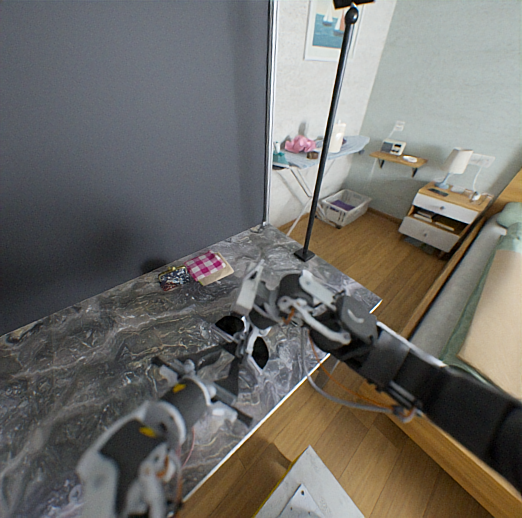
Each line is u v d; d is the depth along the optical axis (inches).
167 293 27.00
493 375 26.16
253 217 37.16
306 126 71.94
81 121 17.93
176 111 21.82
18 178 17.36
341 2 16.36
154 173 23.55
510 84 60.04
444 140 75.17
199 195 28.41
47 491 14.29
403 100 79.05
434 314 40.67
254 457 38.46
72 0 14.64
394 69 77.33
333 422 42.41
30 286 21.76
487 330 30.03
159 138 22.12
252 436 40.66
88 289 25.63
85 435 16.48
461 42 63.44
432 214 78.18
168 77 20.01
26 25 14.04
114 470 7.17
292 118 66.27
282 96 59.95
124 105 19.10
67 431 16.65
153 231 26.98
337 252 82.25
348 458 38.49
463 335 31.64
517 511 25.41
